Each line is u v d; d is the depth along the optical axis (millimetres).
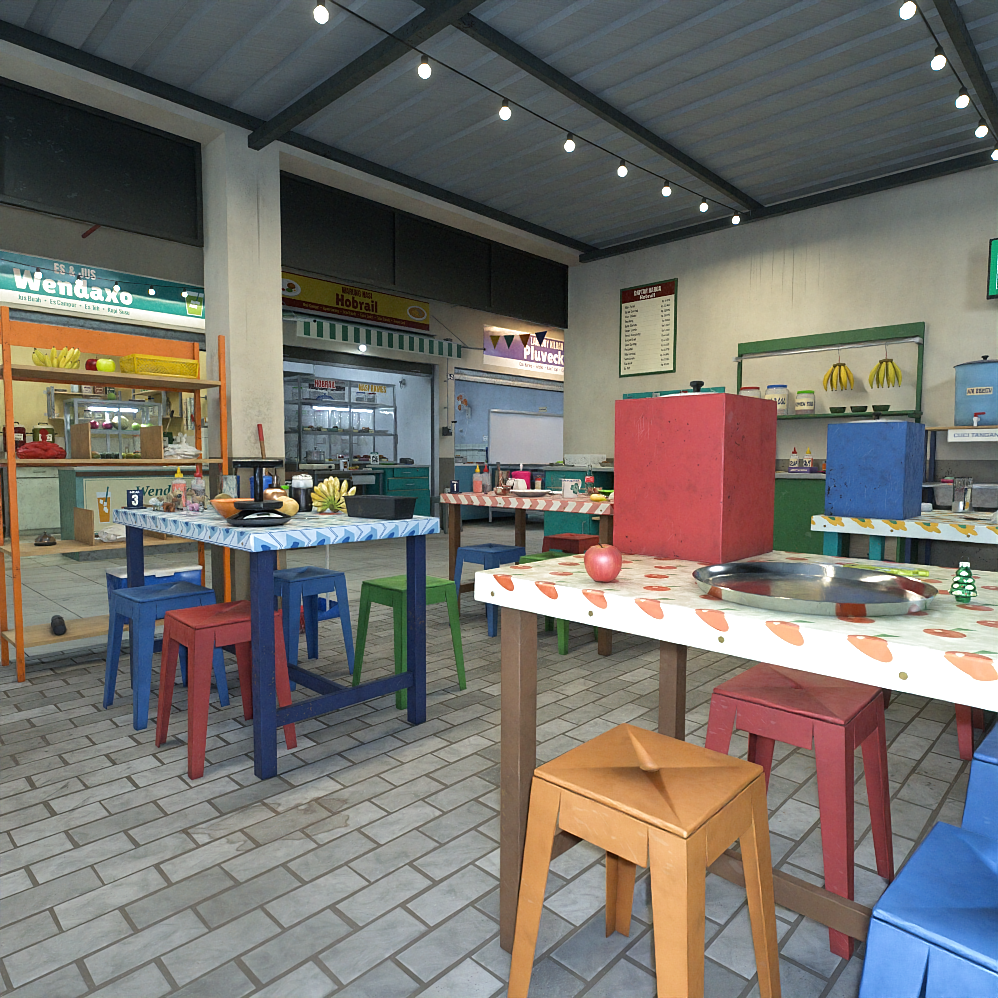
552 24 2727
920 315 4100
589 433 5851
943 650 753
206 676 2024
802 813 1818
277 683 2177
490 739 2292
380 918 1399
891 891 786
